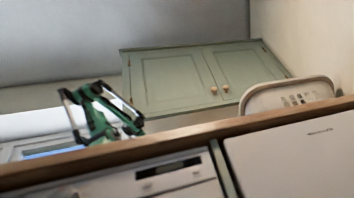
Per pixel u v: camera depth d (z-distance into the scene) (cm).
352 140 82.8
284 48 172.4
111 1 174.6
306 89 113.4
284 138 79.8
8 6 154.7
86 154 64.8
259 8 197.3
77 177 63.8
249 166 70.0
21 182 60.6
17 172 59.1
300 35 149.8
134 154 69.4
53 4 162.8
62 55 179.2
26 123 164.1
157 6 187.7
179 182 65.9
